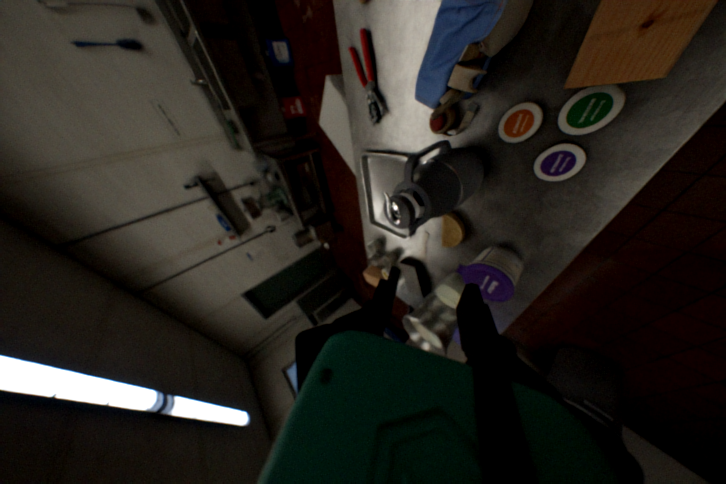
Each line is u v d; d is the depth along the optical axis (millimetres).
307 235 3307
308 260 4276
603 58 227
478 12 271
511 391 63
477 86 392
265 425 3217
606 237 939
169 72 1786
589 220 367
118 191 1887
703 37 219
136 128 1796
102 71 1557
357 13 500
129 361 1754
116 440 1327
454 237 598
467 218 560
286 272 3992
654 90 256
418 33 422
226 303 3206
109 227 1949
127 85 1664
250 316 3668
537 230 441
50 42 1374
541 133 357
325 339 101
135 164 1886
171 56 1755
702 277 786
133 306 2192
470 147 459
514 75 345
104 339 1671
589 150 324
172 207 2213
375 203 870
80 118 1581
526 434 55
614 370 1180
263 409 3424
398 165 654
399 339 3724
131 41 1587
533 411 59
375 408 59
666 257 831
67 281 1686
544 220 421
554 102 326
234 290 3203
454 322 776
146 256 2244
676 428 1123
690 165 685
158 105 1824
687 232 759
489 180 464
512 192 440
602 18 215
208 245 2641
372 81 550
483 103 398
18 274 1396
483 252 541
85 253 1915
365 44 507
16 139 1440
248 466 2300
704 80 230
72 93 1511
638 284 938
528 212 436
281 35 2012
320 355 76
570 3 270
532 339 1567
